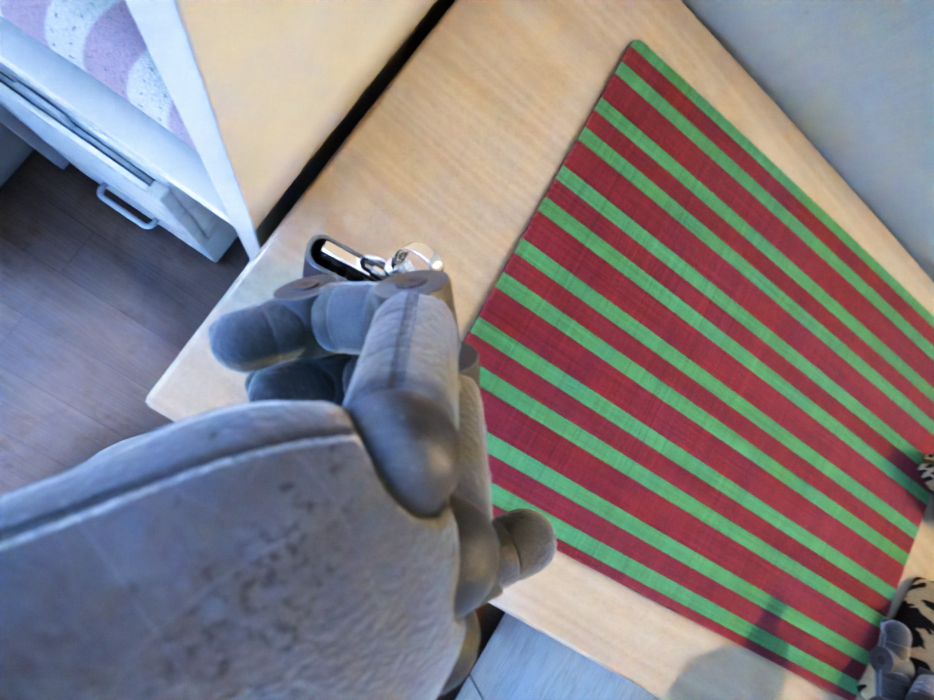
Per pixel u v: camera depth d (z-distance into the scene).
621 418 0.357
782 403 0.404
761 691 0.399
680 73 0.381
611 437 0.354
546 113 0.345
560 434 0.341
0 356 0.994
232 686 0.051
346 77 0.255
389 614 0.060
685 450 0.374
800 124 0.419
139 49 0.291
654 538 0.364
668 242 0.371
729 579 0.385
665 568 0.367
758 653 0.394
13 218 1.004
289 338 0.111
